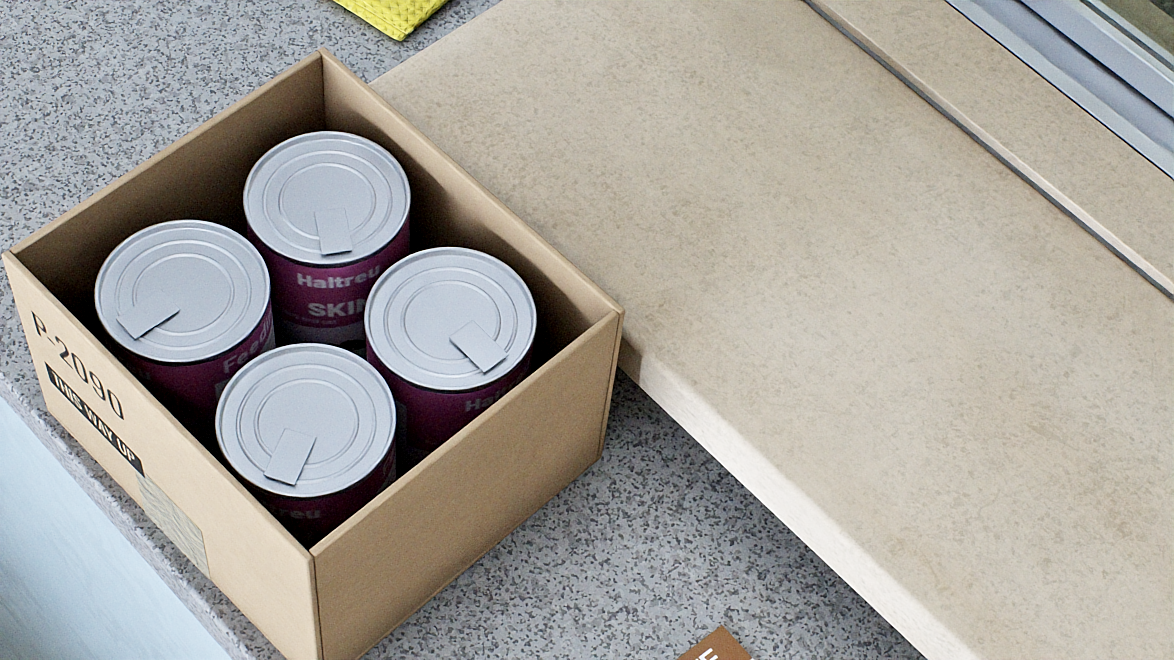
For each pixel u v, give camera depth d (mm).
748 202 966
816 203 970
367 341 863
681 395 908
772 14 1036
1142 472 900
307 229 887
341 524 785
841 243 957
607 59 1009
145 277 865
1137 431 912
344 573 811
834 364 918
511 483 890
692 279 938
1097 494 892
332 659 867
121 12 1092
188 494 847
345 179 904
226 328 855
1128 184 984
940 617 851
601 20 1024
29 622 1373
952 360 925
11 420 1008
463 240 924
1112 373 929
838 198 973
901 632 875
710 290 935
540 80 998
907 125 1002
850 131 997
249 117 908
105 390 847
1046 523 881
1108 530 882
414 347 857
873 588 872
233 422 829
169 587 932
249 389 839
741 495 957
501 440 846
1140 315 949
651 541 939
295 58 1084
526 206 953
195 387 859
